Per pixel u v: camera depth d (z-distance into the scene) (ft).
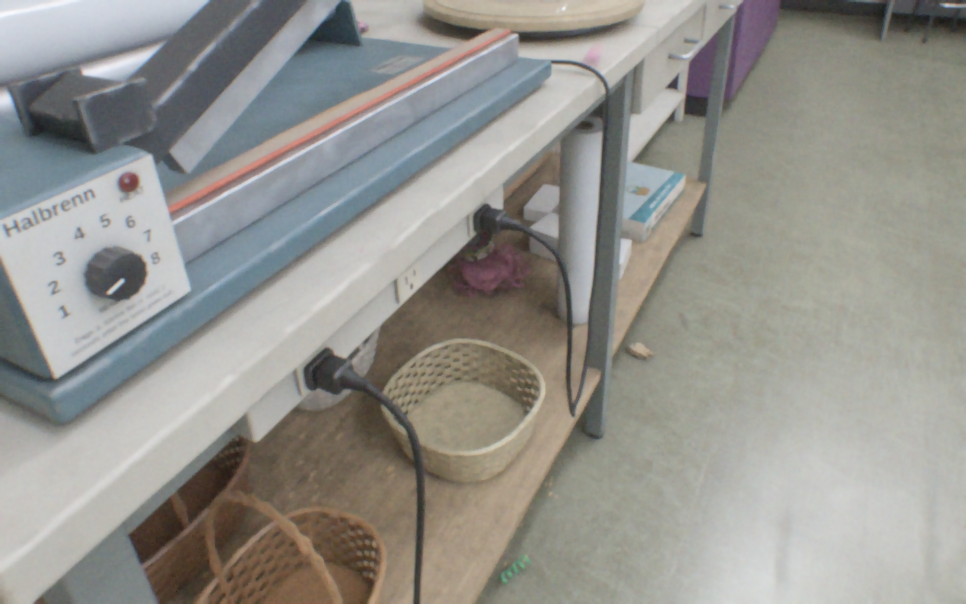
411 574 3.375
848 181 8.464
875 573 4.029
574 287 4.902
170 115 1.322
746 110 10.639
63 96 1.213
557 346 4.854
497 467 3.848
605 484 4.611
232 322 1.426
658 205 6.222
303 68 2.637
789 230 7.461
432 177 2.007
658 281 6.666
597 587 3.982
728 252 7.097
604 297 4.337
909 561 4.092
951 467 4.681
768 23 12.334
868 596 3.911
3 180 1.090
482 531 3.577
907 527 4.288
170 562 3.159
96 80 1.224
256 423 1.472
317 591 3.287
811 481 4.598
